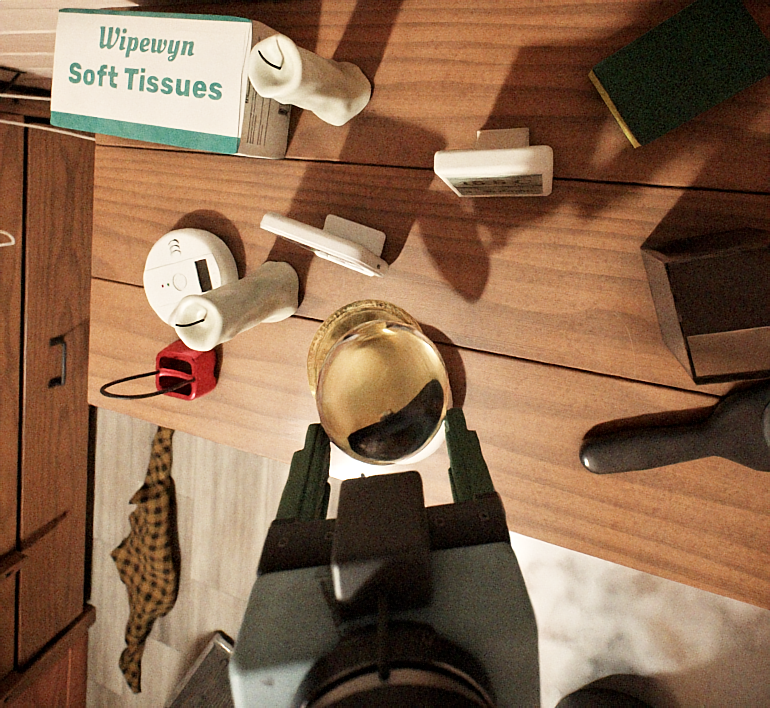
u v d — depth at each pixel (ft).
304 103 1.139
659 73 1.024
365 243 1.365
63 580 5.346
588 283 1.187
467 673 0.407
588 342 1.193
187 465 5.230
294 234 1.097
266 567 0.518
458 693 0.374
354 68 1.324
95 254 1.712
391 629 0.429
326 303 1.423
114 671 5.724
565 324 1.209
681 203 1.114
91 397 1.749
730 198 1.083
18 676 4.812
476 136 1.260
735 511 1.106
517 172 0.943
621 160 1.151
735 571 1.112
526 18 1.207
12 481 4.698
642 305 1.150
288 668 0.422
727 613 1.474
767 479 1.083
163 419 1.644
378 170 1.352
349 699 0.364
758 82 1.056
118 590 5.645
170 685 5.448
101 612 5.751
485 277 1.268
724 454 1.058
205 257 1.449
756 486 1.091
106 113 1.357
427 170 1.309
